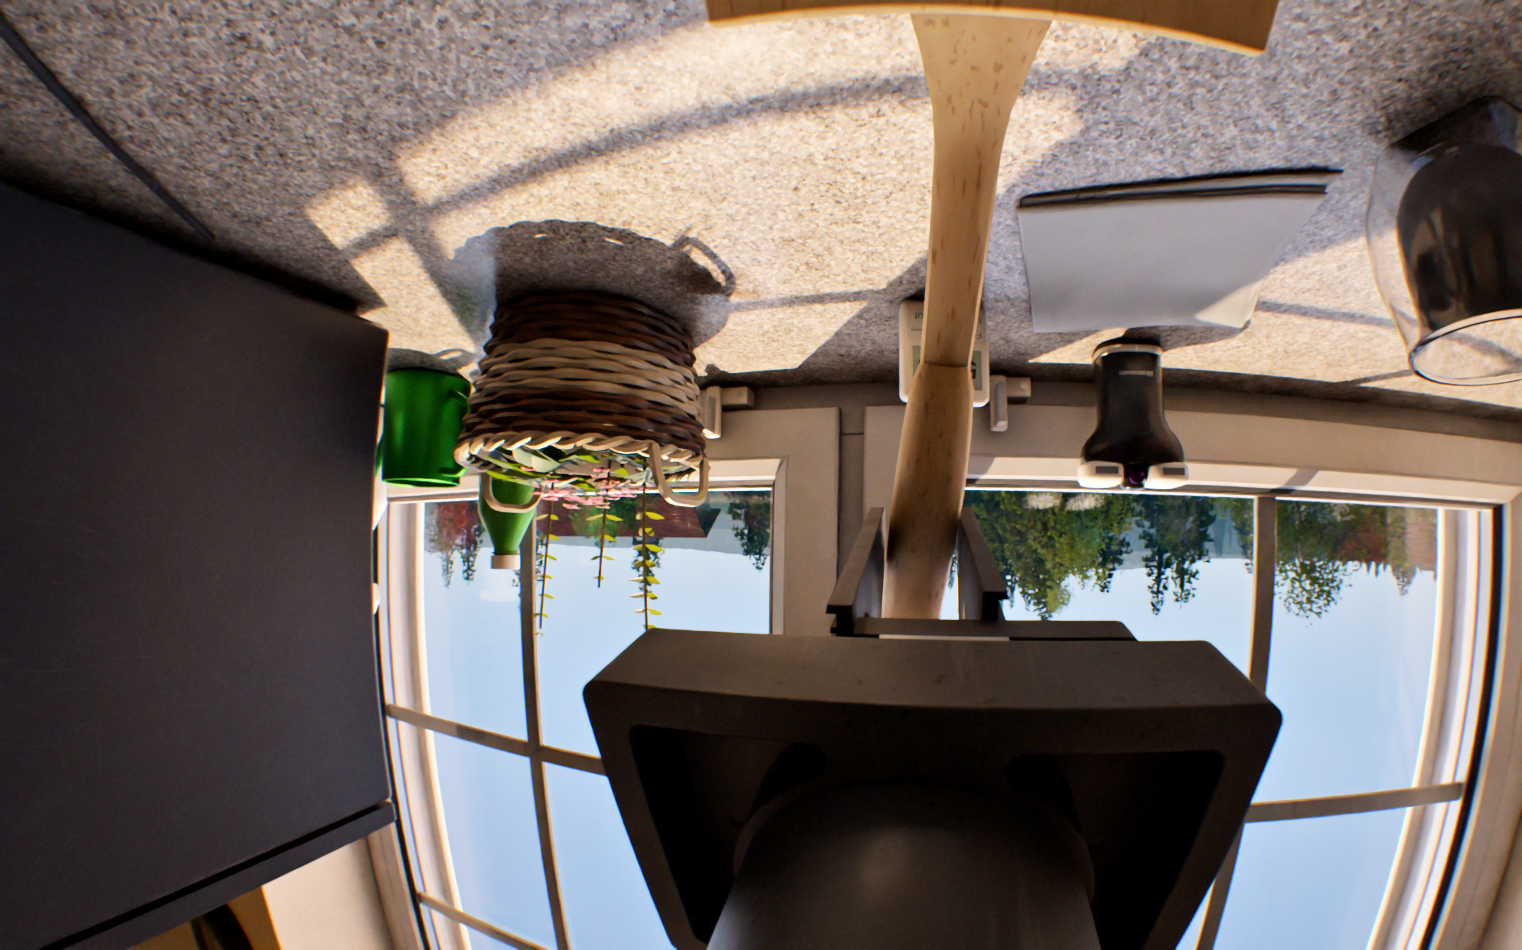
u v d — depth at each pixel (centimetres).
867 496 47.4
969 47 5.3
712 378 48.0
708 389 48.6
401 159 15.1
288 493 22.1
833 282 29.4
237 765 18.4
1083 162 17.1
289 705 21.9
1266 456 39.5
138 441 13.9
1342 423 37.6
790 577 49.0
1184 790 6.3
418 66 11.1
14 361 8.4
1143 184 17.7
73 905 9.3
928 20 5.0
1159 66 11.7
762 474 50.8
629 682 6.7
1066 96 13.9
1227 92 11.9
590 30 11.4
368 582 27.8
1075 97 13.8
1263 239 18.8
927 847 5.1
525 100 13.8
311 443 23.3
